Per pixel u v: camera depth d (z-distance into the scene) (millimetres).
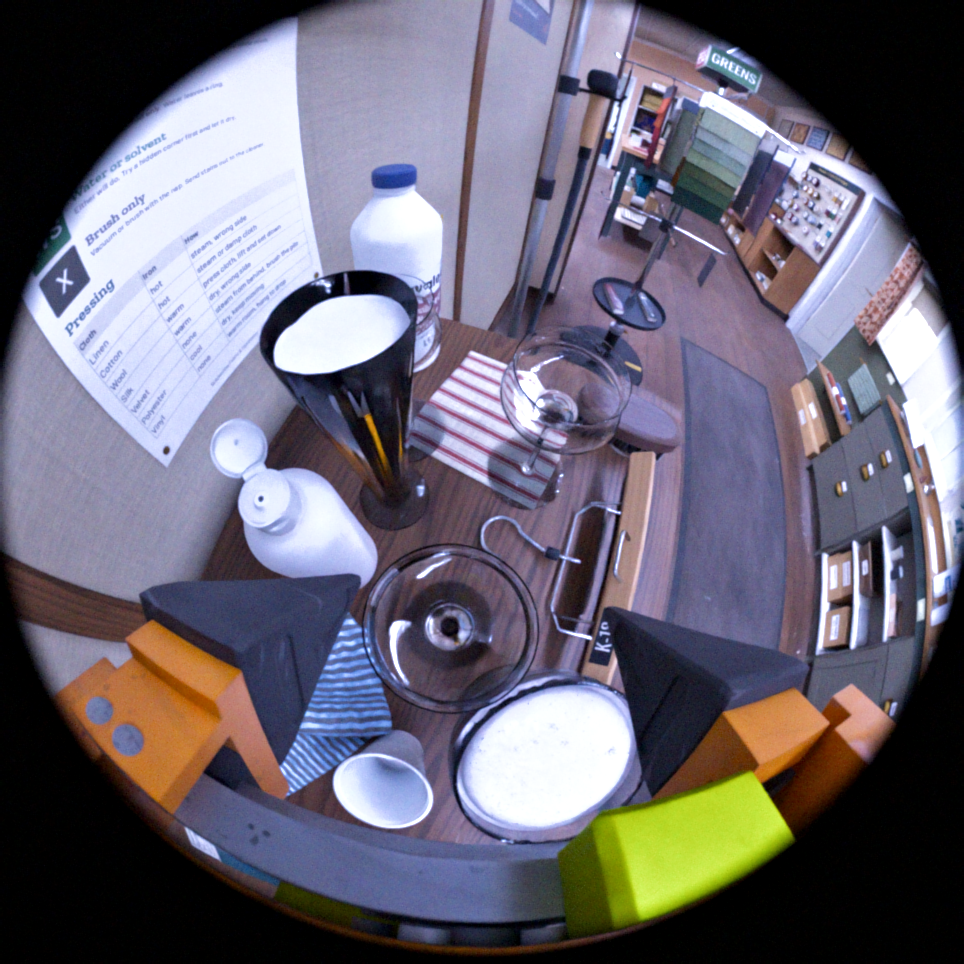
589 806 116
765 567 1194
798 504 1381
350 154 255
